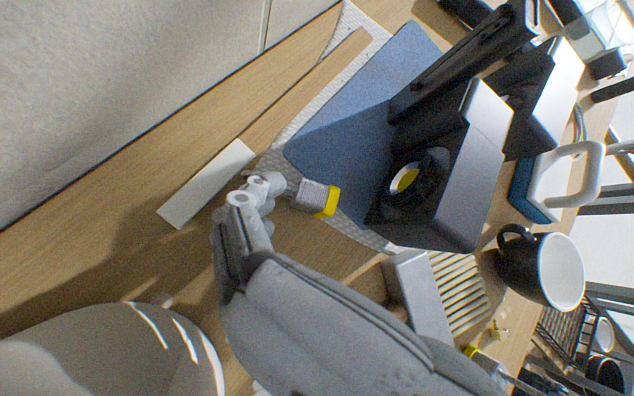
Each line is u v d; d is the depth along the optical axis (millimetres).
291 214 220
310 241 222
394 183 223
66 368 85
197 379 124
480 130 183
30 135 131
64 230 163
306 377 72
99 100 147
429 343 73
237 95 219
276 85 233
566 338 1383
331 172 236
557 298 264
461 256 250
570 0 420
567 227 365
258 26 214
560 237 263
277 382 78
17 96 111
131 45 135
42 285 156
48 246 159
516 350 291
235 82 220
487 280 292
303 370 72
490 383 66
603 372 1463
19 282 152
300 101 233
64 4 98
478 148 179
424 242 189
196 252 189
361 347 65
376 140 261
